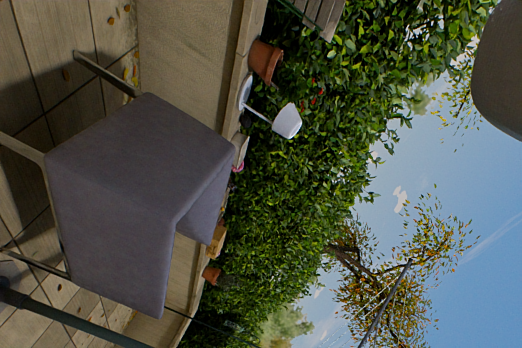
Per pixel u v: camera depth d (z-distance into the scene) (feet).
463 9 5.555
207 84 6.181
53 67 4.495
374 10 6.068
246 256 12.177
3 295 5.165
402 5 6.004
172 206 4.055
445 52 6.216
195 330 15.031
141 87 6.524
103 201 3.872
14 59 3.954
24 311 6.179
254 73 7.452
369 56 6.373
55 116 4.871
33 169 4.908
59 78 4.659
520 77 0.183
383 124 7.808
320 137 8.048
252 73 6.495
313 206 9.454
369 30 6.101
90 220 4.130
